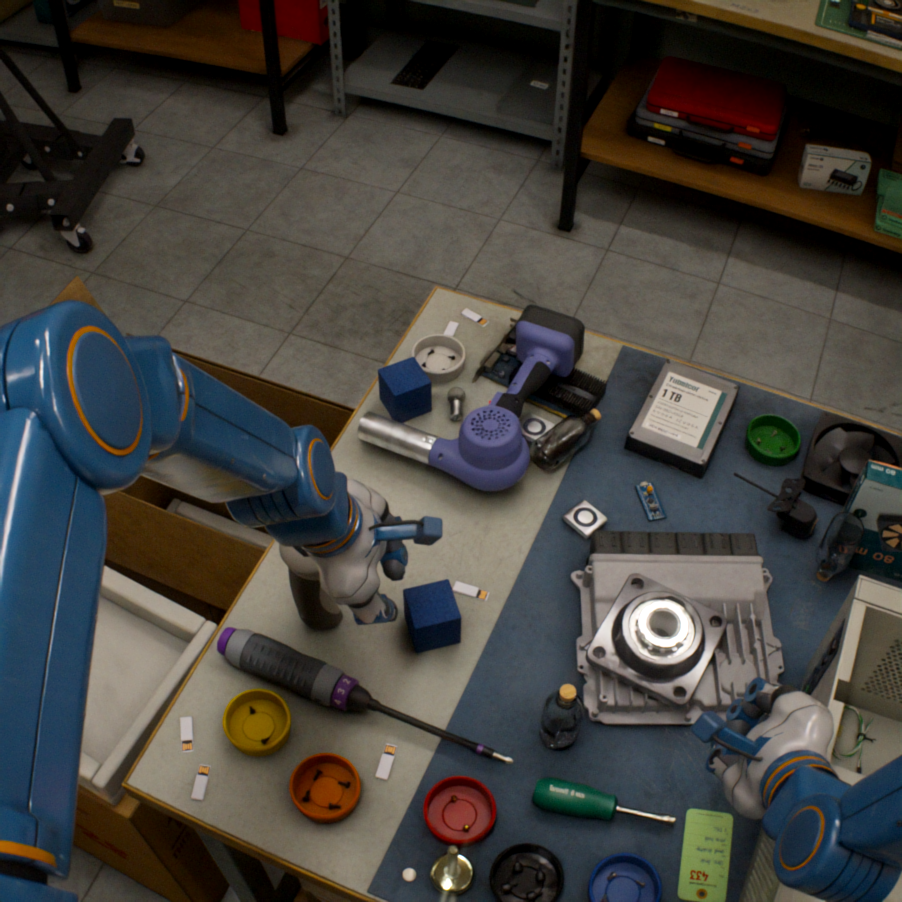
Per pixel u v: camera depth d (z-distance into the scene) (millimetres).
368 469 1282
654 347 2507
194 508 2116
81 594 446
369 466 1285
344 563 884
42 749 388
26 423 446
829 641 1013
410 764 1049
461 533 1225
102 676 1357
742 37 2152
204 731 1067
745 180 2543
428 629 1094
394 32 3214
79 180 2689
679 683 1051
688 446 1271
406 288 2627
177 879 1477
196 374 633
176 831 1415
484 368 1370
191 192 2881
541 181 2909
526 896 953
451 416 1321
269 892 1407
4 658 382
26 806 367
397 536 895
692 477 1275
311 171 2935
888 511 1100
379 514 934
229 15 3151
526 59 3110
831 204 2495
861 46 2012
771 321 2571
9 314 2581
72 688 419
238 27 3097
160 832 1364
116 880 1708
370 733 1070
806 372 2464
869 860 636
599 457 1293
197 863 1534
